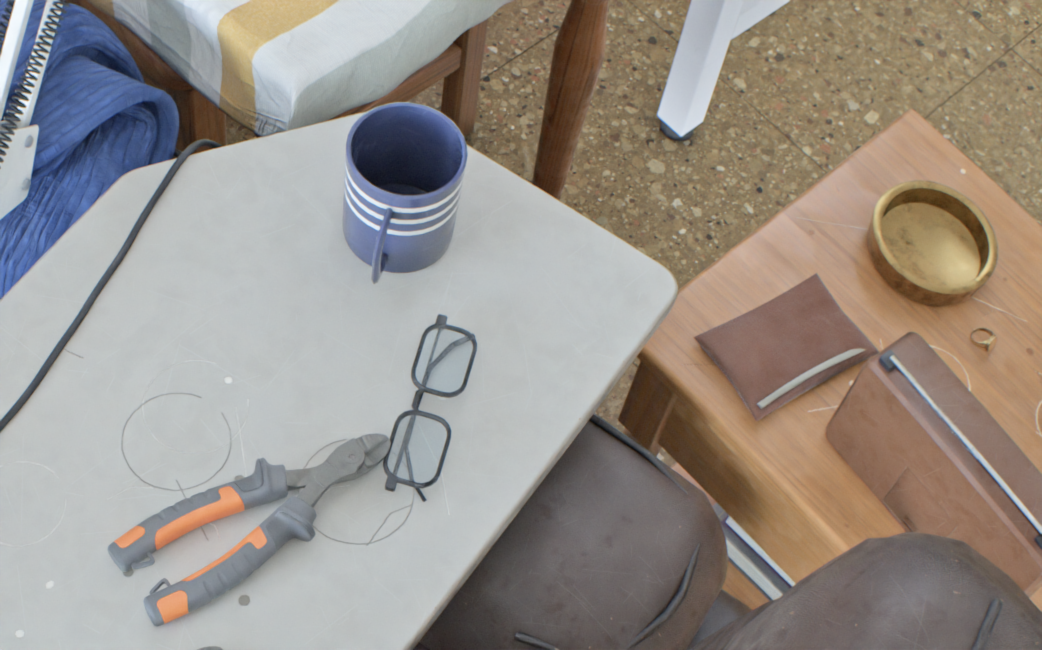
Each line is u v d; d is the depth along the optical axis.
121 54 1.297
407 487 1.105
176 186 1.203
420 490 1.101
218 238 1.185
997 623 0.678
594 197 2.029
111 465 1.116
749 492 1.342
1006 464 1.127
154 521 1.079
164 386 1.139
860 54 2.119
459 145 1.105
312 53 1.243
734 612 1.252
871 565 0.700
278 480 1.085
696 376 1.292
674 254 1.994
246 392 1.135
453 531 1.092
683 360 1.298
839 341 1.283
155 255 1.180
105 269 1.177
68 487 1.111
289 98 1.248
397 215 1.101
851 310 1.314
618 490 1.171
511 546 1.154
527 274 1.168
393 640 1.064
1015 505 1.106
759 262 1.333
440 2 1.268
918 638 0.666
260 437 1.122
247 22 1.259
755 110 2.081
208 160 1.212
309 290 1.166
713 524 1.180
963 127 2.071
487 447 1.115
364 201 1.105
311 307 1.161
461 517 1.096
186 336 1.154
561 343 1.146
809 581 0.734
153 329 1.156
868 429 1.207
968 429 1.139
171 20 1.327
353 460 1.093
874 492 1.244
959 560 0.691
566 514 1.162
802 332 1.288
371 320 1.155
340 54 1.245
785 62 2.113
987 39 2.133
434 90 2.098
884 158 1.375
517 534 1.156
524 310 1.156
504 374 1.137
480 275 1.168
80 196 1.238
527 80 2.103
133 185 1.205
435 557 1.085
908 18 2.146
